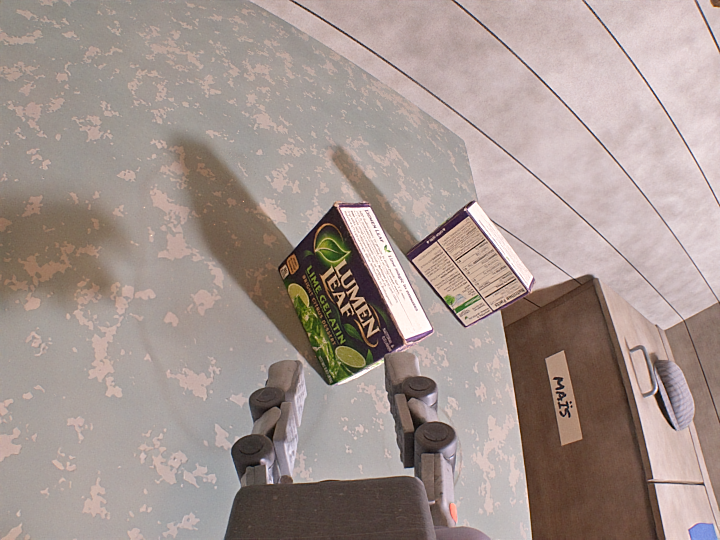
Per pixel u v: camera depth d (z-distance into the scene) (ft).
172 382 0.646
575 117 1.860
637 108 1.776
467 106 1.855
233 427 0.674
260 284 0.855
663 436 2.307
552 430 2.678
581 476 2.356
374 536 0.177
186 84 0.999
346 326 0.771
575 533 2.206
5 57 0.684
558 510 2.375
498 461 1.032
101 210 0.700
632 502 2.011
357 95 1.540
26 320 0.531
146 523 0.510
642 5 1.365
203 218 0.843
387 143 1.486
